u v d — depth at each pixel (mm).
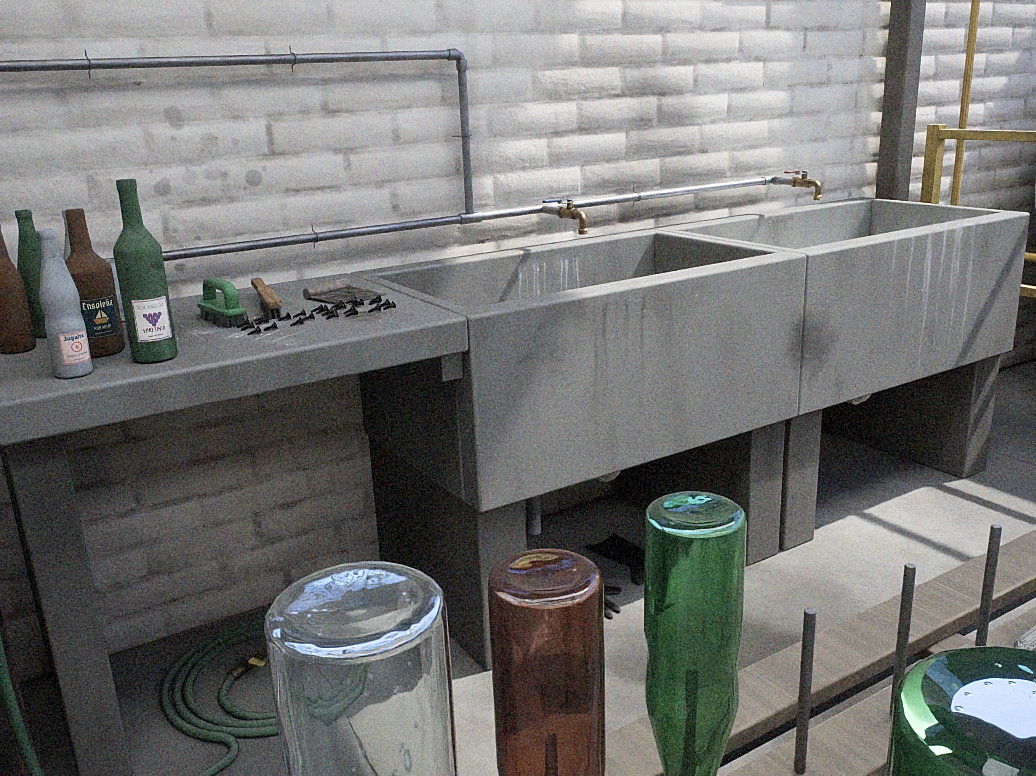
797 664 788
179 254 2025
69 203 1930
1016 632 819
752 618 2252
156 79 1964
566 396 1978
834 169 3120
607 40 2524
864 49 3061
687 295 2091
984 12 3329
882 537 2611
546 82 2455
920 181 3380
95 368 1563
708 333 2155
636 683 2030
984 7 3323
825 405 2446
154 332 1558
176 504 2211
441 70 2298
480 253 2456
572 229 2621
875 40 3071
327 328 1758
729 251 2439
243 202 2119
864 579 2402
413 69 2257
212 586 2309
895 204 3066
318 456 2371
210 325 1819
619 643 2176
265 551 2359
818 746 692
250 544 2338
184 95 1994
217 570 2305
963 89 3180
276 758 1849
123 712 2007
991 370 2880
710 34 2705
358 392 2393
